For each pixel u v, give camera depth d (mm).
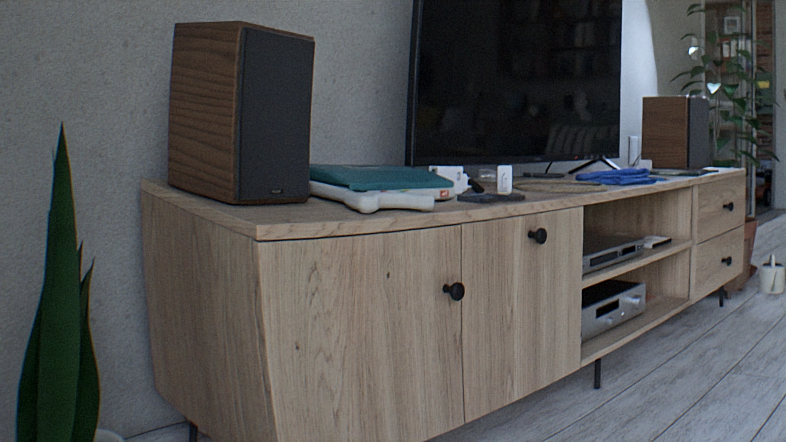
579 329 1404
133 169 1024
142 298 979
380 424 857
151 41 1100
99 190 945
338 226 867
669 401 1483
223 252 780
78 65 941
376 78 1660
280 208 910
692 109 2500
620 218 2183
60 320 601
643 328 1695
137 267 986
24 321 778
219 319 773
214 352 775
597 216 2224
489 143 1609
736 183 2444
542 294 1293
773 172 5757
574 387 1579
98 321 884
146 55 1086
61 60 908
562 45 1940
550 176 1960
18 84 826
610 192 1580
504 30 1700
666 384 1609
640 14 3080
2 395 738
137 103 1055
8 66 813
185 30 954
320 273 823
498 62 1668
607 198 1564
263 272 739
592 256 1540
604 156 2108
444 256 1055
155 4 1114
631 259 1723
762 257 3455
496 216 1190
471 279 1108
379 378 879
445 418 988
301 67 1010
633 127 2939
